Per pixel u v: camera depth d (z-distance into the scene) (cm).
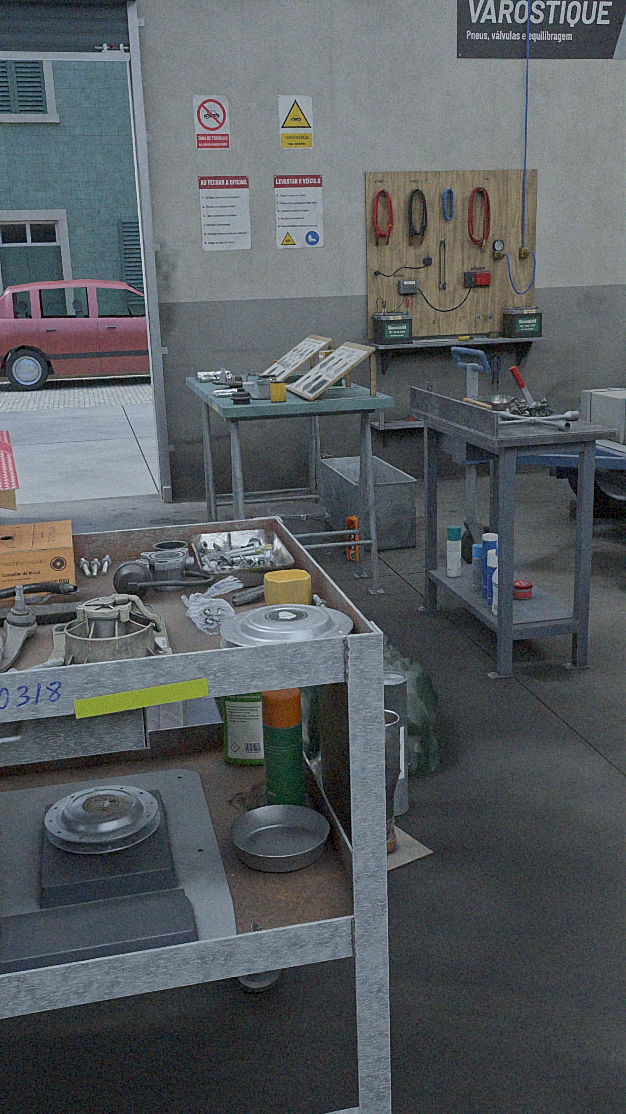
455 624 401.1
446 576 403.7
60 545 156.5
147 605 140.3
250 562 170.5
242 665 118.6
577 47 636.6
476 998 195.2
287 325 639.9
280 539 177.7
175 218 609.8
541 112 641.9
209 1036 187.9
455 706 325.6
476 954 207.7
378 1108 138.2
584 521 339.2
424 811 263.0
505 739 301.6
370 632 123.5
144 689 116.6
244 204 616.3
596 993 195.6
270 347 641.0
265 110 606.0
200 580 162.7
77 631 126.0
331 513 559.5
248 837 158.5
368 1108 137.9
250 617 129.9
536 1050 181.9
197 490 653.3
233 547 177.5
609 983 198.2
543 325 676.8
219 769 181.6
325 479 566.3
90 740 121.9
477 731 307.5
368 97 617.0
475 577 380.0
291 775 164.2
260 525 181.1
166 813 166.7
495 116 636.3
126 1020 192.8
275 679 120.0
